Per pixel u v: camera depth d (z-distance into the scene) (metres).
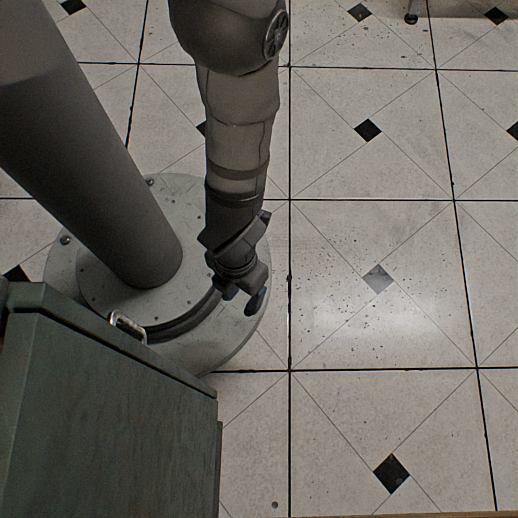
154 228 0.881
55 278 1.153
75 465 0.347
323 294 1.221
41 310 0.308
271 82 0.467
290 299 1.212
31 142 0.543
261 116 0.496
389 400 1.135
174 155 1.345
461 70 1.505
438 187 1.350
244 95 0.459
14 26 0.439
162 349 1.105
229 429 1.095
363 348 1.176
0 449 0.268
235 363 1.148
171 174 1.270
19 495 0.275
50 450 0.311
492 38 1.560
